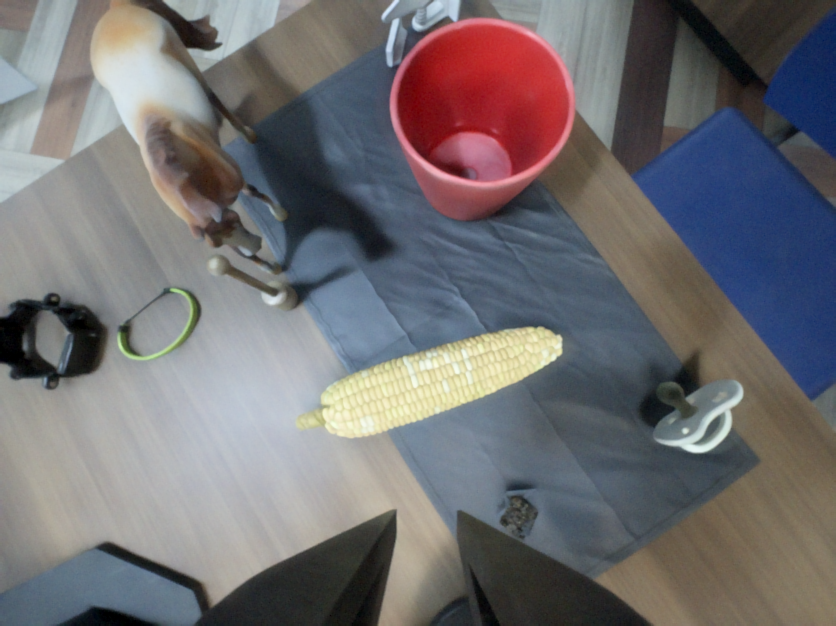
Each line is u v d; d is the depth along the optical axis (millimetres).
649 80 1288
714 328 301
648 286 307
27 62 1427
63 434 320
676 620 280
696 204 581
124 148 346
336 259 323
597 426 297
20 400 325
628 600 283
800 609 276
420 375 264
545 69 239
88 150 348
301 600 68
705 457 290
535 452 297
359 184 329
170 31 228
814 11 980
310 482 305
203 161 213
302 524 302
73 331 306
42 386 307
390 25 345
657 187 587
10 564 310
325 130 337
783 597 278
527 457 297
